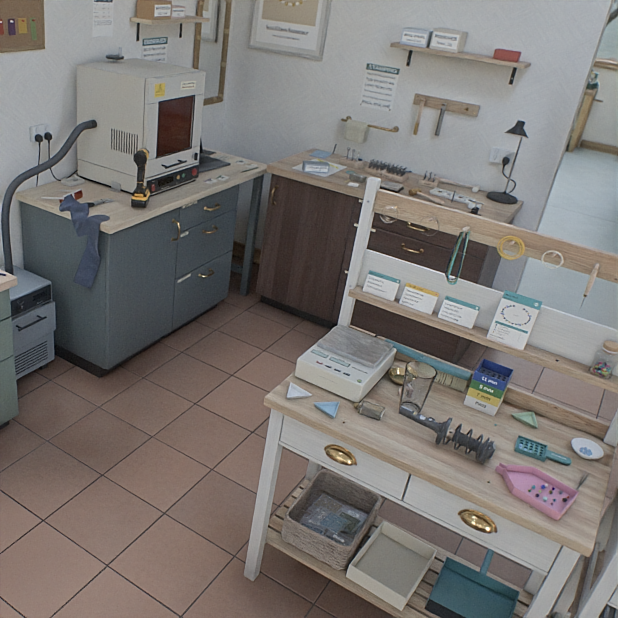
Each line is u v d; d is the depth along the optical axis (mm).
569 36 3099
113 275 3021
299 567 2390
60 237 3089
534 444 1807
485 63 3364
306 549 2209
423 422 1790
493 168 3536
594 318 4350
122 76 2970
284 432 1971
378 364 1991
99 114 3137
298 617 2206
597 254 1687
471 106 3468
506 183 3455
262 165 3834
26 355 3157
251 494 2697
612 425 1815
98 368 3304
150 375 3385
